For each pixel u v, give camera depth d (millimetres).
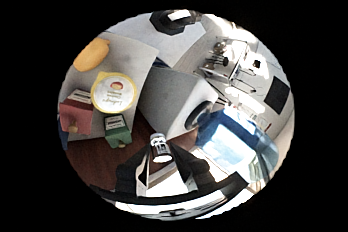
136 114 540
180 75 244
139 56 151
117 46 89
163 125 318
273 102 753
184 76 234
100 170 125
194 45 887
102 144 218
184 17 85
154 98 350
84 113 76
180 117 269
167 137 321
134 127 418
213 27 594
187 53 971
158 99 330
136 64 165
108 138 151
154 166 262
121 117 222
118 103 123
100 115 181
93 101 82
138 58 154
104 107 105
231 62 1279
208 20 409
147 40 186
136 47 123
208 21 434
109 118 195
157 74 330
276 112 713
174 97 269
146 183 57
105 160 172
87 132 95
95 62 63
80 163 83
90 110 85
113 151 227
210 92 292
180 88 249
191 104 252
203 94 260
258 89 996
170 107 284
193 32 232
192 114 289
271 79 673
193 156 76
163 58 306
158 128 343
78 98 69
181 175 73
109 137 152
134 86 125
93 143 190
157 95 333
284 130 489
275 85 624
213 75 1691
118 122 199
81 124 77
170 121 289
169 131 301
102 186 77
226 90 1541
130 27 91
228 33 823
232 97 1468
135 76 191
